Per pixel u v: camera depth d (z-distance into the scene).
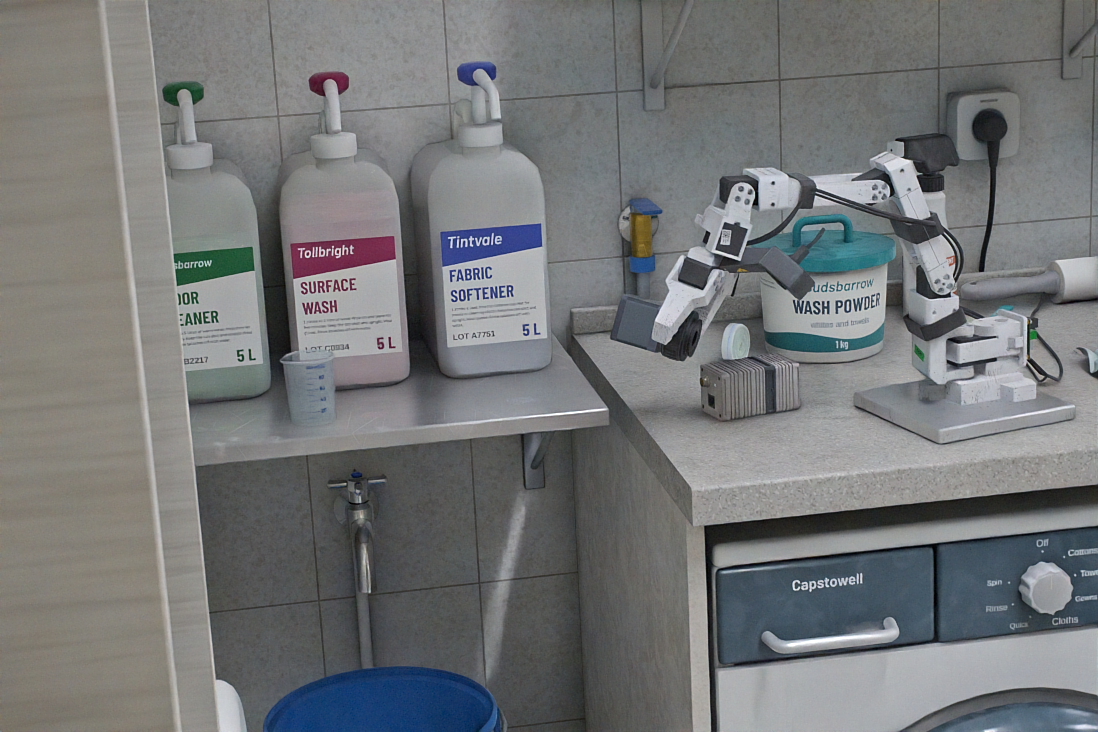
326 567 2.501
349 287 2.210
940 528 1.952
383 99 2.370
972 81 2.489
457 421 2.107
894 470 1.894
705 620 1.932
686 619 1.940
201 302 2.186
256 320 2.203
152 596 0.480
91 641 0.480
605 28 2.394
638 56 2.409
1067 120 2.523
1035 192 2.539
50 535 0.472
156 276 0.874
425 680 2.462
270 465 2.457
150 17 2.301
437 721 2.463
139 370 0.466
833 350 2.245
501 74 2.386
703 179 2.461
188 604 0.914
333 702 2.454
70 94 0.448
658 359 2.305
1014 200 2.537
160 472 0.896
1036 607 1.967
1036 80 2.503
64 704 0.483
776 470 1.902
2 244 0.454
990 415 1.984
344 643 2.530
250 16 2.320
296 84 2.348
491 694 2.387
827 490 1.887
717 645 1.950
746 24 2.422
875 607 1.961
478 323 2.245
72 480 0.470
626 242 2.464
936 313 1.988
